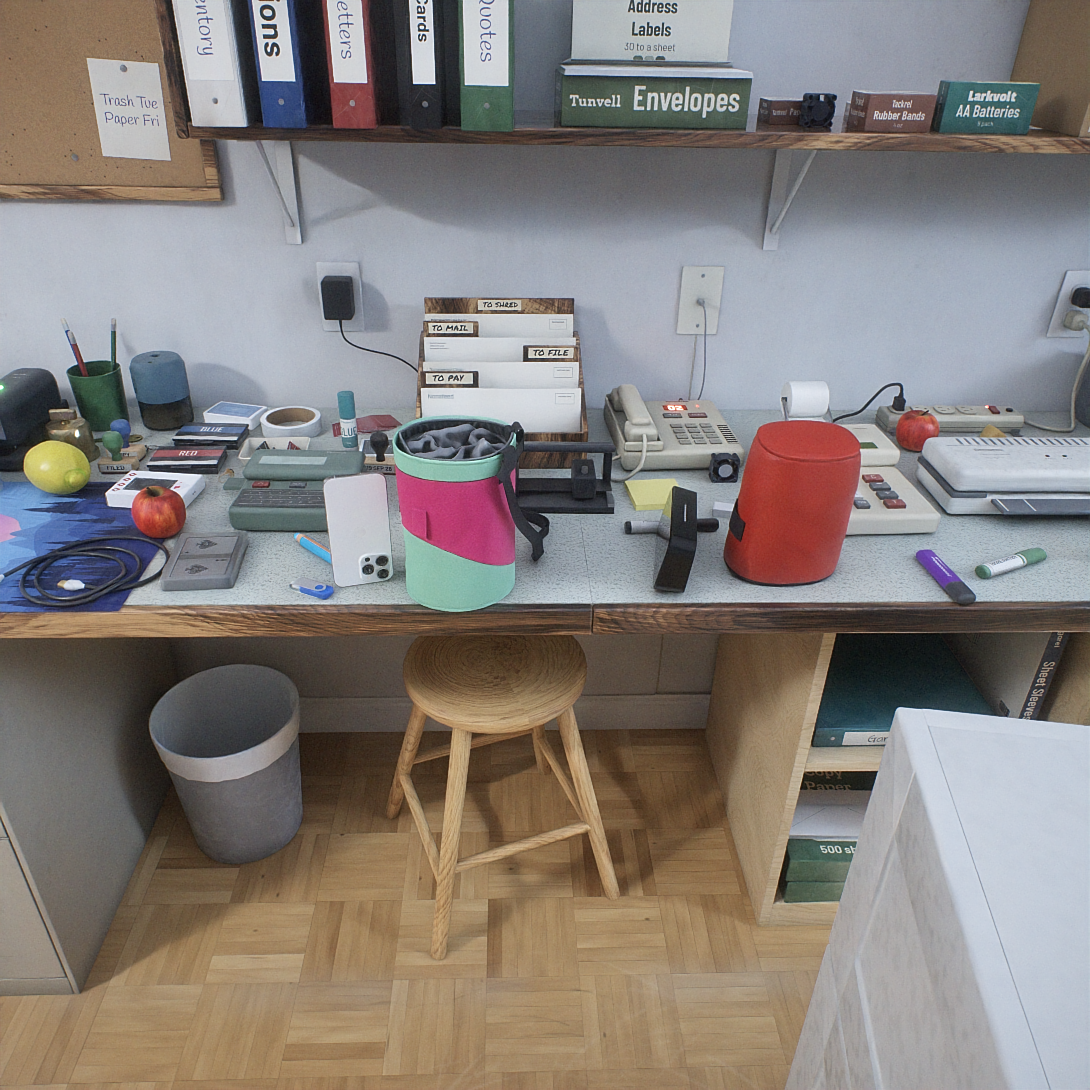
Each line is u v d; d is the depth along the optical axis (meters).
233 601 1.045
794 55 1.318
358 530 1.042
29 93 1.295
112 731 1.536
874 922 0.935
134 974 1.453
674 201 1.418
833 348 1.553
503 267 1.461
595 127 1.149
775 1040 1.380
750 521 1.057
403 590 1.072
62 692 1.363
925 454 1.320
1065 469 1.235
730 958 1.499
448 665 1.426
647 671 1.909
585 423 1.346
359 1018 1.397
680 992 1.445
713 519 1.204
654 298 1.496
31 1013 1.393
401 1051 1.354
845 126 1.223
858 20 1.298
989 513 1.258
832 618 1.064
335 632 1.048
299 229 1.411
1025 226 1.458
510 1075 1.326
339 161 1.370
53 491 1.232
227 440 1.391
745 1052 1.363
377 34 1.102
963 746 0.857
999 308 1.527
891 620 1.069
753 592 1.083
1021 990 0.642
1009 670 1.419
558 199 1.410
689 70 1.137
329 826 1.723
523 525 1.019
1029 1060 0.598
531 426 1.365
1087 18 1.149
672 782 1.840
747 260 1.470
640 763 1.885
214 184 1.362
